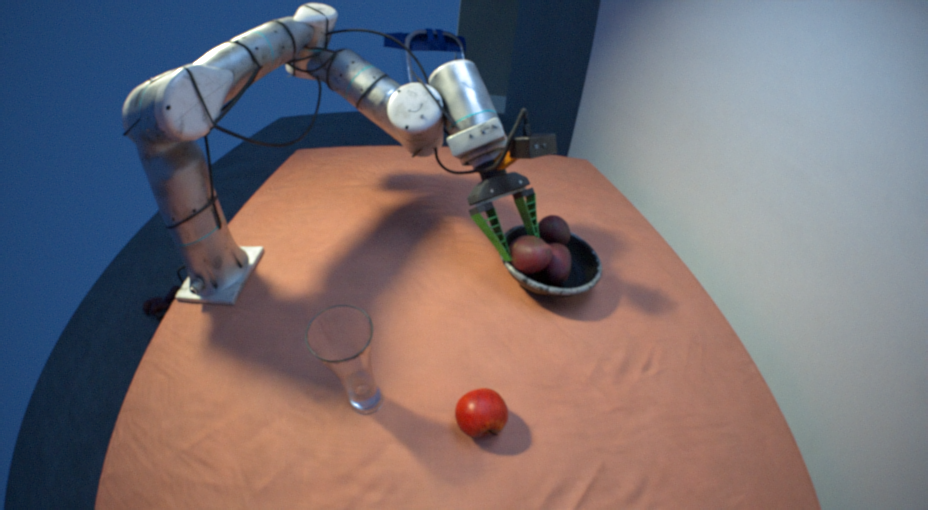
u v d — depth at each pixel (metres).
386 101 0.568
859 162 0.236
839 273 0.312
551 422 0.389
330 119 4.509
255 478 0.262
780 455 0.292
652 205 1.001
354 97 0.573
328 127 4.117
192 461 0.242
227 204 2.245
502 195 0.549
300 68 0.562
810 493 0.204
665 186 0.921
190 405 0.305
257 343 0.424
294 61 0.515
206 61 0.284
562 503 0.296
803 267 0.412
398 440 0.350
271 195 0.799
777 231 0.488
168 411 0.281
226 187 2.498
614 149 1.231
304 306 0.502
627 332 0.531
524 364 0.465
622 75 1.089
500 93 7.369
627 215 0.910
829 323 0.328
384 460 0.325
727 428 0.360
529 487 0.314
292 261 0.589
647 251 0.759
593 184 1.070
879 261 0.208
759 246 0.547
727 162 0.635
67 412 0.468
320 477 0.290
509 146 0.436
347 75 0.550
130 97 0.229
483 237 0.723
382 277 0.585
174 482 0.205
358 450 0.330
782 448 0.301
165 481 0.199
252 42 0.354
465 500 0.297
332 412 0.364
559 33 2.786
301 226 0.689
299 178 0.895
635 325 0.546
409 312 0.525
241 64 0.344
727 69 0.556
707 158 0.711
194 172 0.362
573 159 1.267
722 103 0.610
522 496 0.304
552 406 0.410
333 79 0.560
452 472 0.325
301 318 0.481
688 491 0.287
